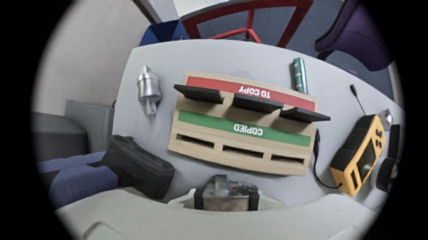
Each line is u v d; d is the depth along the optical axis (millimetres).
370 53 158
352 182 67
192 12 194
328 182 99
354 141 82
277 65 118
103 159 72
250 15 541
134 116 138
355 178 67
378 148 61
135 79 142
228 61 125
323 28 777
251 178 114
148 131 133
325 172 101
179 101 106
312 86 111
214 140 100
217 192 96
